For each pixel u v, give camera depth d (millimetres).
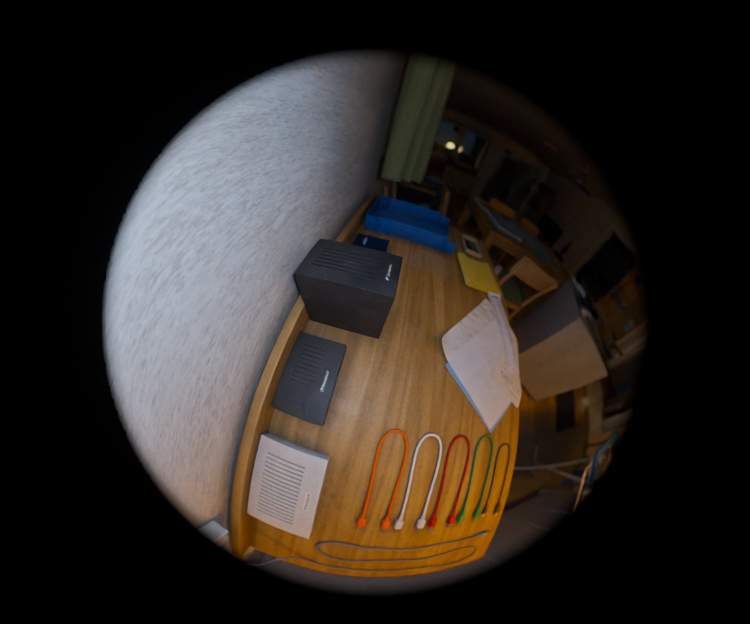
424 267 519
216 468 122
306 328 360
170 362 81
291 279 313
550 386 842
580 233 1535
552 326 765
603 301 1092
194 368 116
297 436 251
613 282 1827
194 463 83
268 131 89
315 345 316
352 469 237
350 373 329
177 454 62
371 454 256
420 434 285
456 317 439
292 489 173
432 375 350
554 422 989
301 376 283
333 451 249
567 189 1509
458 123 2056
